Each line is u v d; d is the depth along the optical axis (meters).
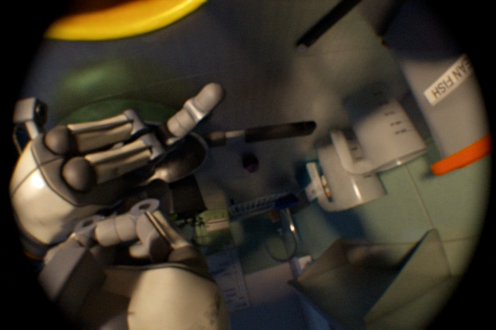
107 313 0.054
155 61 0.189
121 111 0.192
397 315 0.326
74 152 0.113
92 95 0.201
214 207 0.928
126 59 0.177
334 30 0.208
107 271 0.071
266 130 0.286
